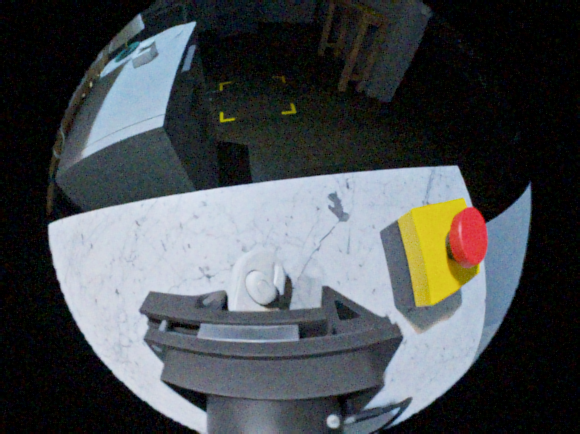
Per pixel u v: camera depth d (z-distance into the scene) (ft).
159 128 1.135
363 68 4.497
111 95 1.241
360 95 5.129
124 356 0.378
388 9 2.762
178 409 0.329
